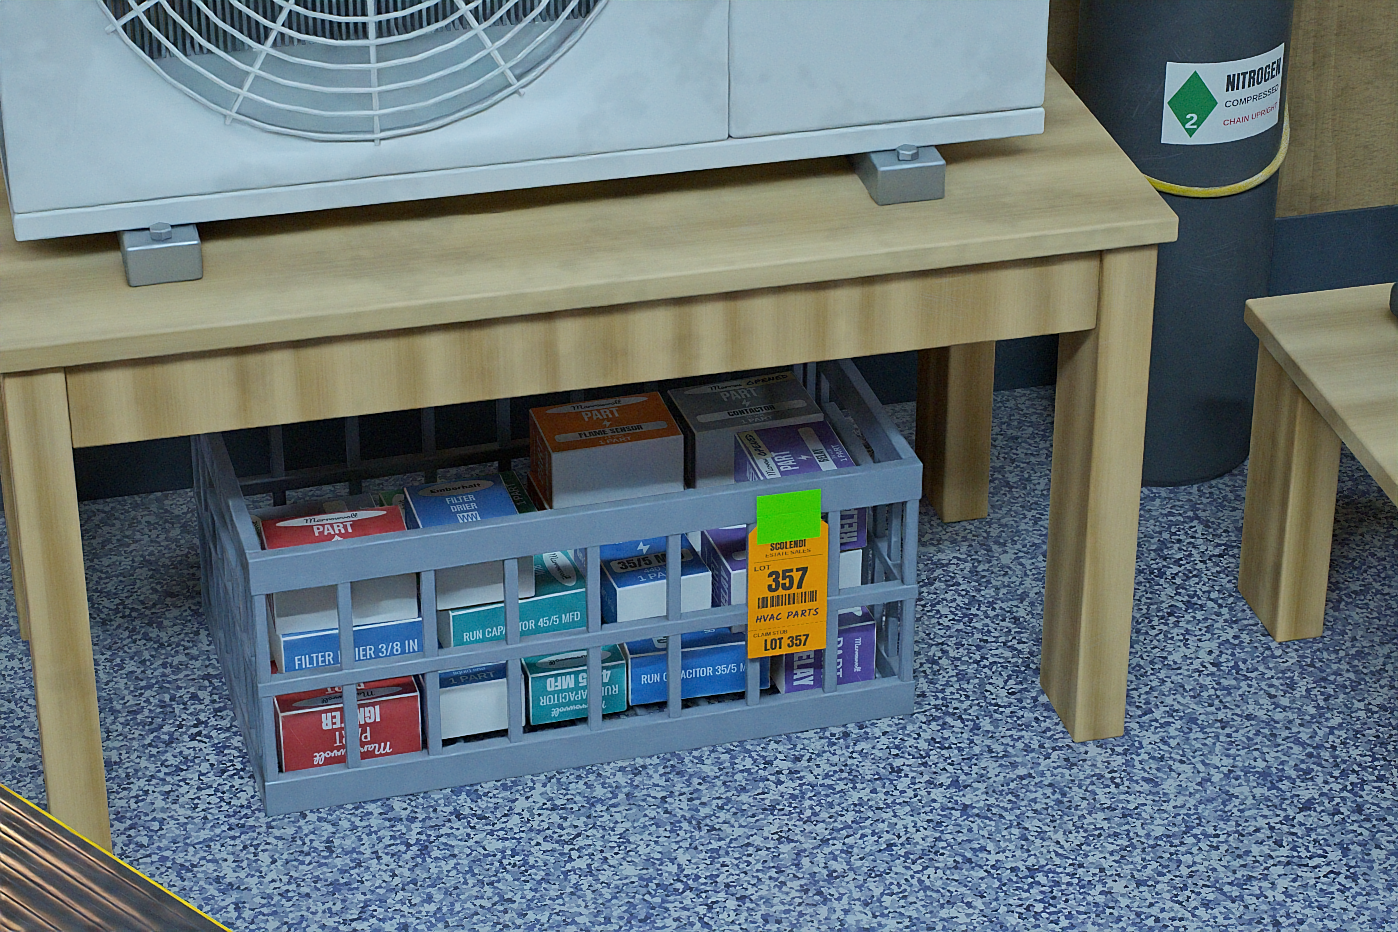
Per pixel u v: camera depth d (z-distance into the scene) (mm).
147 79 2350
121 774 2670
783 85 2464
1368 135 3154
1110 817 2621
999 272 2490
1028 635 2836
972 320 2504
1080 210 2495
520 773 2665
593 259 2430
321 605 2612
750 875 2560
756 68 2453
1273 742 2705
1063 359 2616
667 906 2528
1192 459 3019
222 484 2607
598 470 2756
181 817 2622
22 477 2380
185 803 2638
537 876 2559
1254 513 2835
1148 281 2517
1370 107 3141
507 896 2538
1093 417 2565
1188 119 2860
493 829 2609
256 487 2818
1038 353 3177
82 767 2502
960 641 2828
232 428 2406
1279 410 2756
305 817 2622
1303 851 2584
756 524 2618
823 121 2485
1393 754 2691
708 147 2473
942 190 2506
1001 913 2520
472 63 2594
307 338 2370
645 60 2430
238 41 2610
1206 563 2931
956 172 2549
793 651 2670
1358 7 3089
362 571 2542
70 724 2482
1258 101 2873
